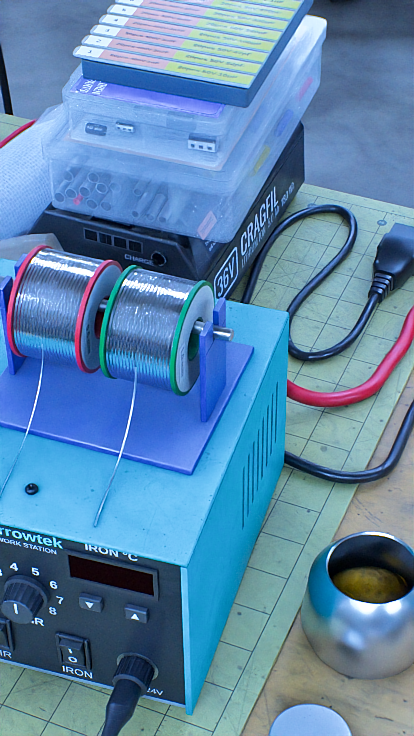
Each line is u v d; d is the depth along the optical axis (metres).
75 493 0.651
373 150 2.585
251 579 0.767
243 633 0.741
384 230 0.990
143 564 0.636
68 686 0.718
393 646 0.703
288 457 0.821
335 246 0.977
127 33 0.833
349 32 2.892
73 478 0.658
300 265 0.962
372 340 0.906
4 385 0.698
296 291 0.943
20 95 2.731
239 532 0.726
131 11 0.852
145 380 0.658
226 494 0.675
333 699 0.714
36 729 0.700
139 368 0.652
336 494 0.811
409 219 0.999
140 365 0.650
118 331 0.647
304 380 0.880
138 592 0.650
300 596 0.758
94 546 0.638
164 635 0.667
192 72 0.801
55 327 0.657
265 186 0.937
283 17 0.845
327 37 2.878
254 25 0.839
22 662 0.718
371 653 0.704
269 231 0.966
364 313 0.910
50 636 0.695
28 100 2.718
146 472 0.660
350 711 0.709
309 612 0.719
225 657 0.730
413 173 2.531
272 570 0.771
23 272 0.663
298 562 0.775
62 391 0.695
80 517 0.641
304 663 0.730
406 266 0.934
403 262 0.934
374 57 2.820
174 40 0.827
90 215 0.873
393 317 0.923
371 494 0.815
